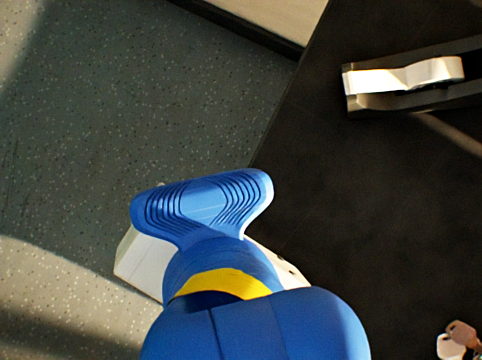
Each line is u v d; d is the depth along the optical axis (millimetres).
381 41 817
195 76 1654
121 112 1648
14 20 1672
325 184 802
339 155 805
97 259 1615
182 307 405
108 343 1597
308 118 809
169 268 522
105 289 1608
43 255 1618
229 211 522
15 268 1616
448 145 804
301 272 792
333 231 796
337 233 796
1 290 1611
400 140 805
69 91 1654
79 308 1605
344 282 791
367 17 820
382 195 800
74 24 1669
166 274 524
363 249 794
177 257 522
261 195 520
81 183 1633
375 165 803
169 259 552
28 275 1614
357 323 366
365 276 791
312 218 798
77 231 1622
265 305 365
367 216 797
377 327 786
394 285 790
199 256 493
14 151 1642
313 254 794
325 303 364
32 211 1628
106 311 1604
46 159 1639
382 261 792
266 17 1507
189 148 1637
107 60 1660
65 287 1610
